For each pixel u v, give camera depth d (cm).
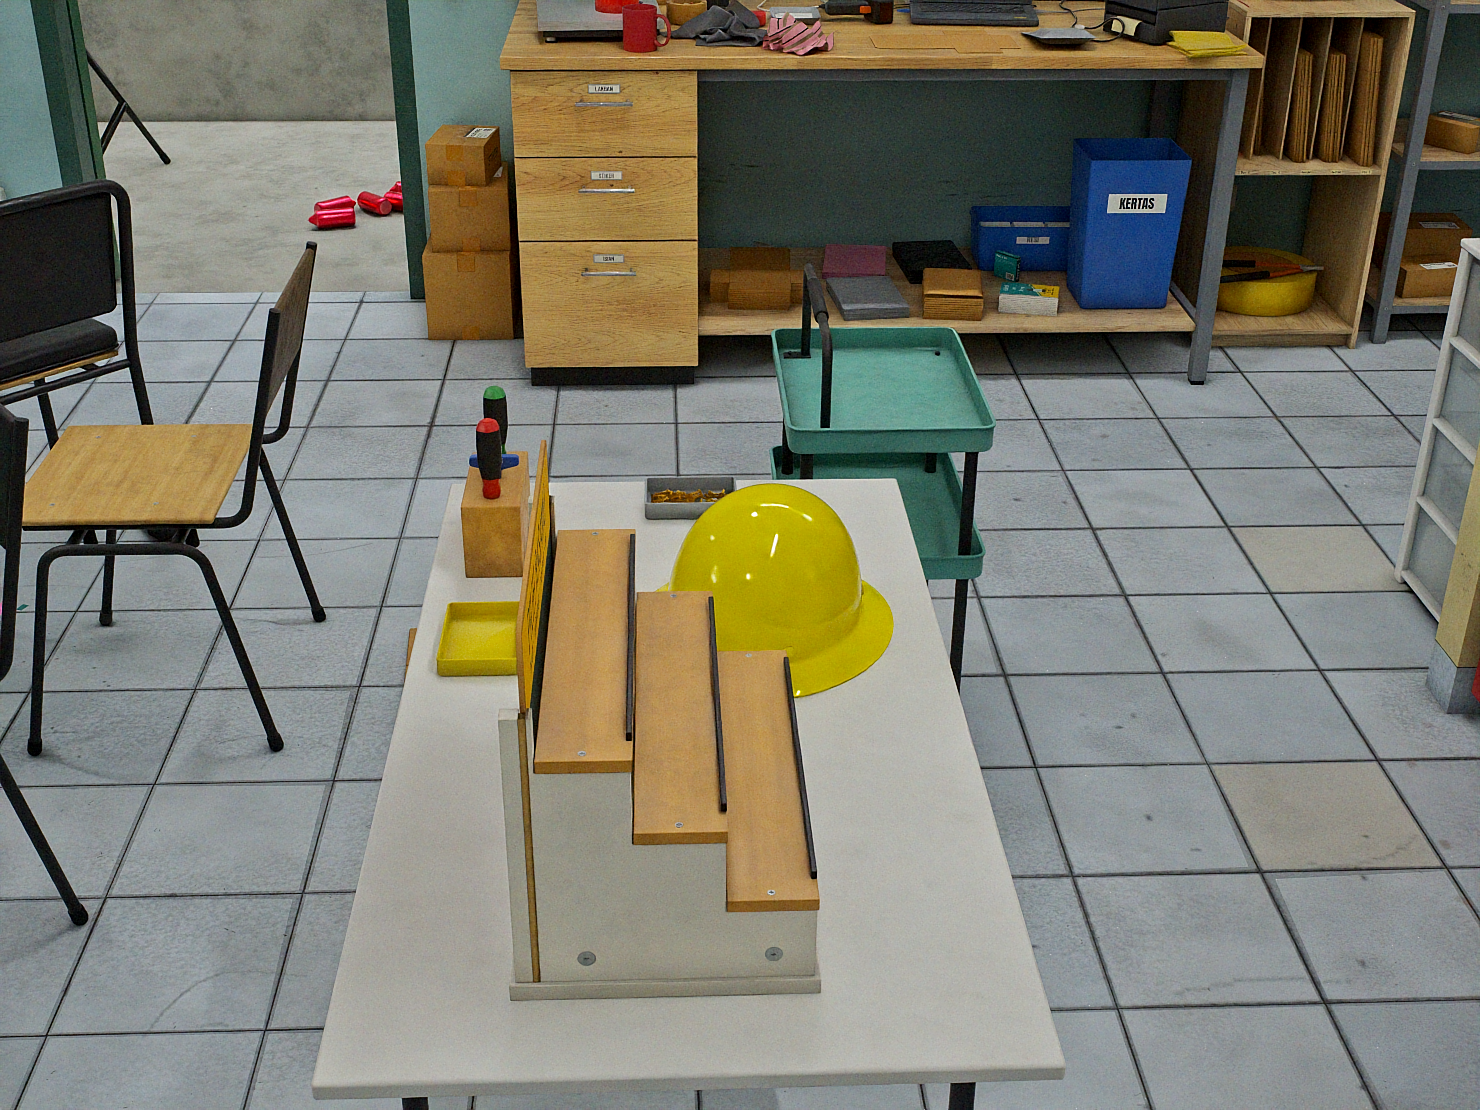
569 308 438.4
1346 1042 244.5
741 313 456.8
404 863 162.7
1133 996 252.5
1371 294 487.1
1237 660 335.3
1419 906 270.9
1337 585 362.1
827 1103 233.7
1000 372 464.6
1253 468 412.4
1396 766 304.3
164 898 270.2
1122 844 284.1
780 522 191.2
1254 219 511.6
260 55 681.7
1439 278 482.0
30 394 339.4
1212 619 349.2
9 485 240.0
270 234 564.9
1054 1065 140.6
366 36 680.1
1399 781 300.3
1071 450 420.7
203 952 259.3
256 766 301.6
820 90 488.6
